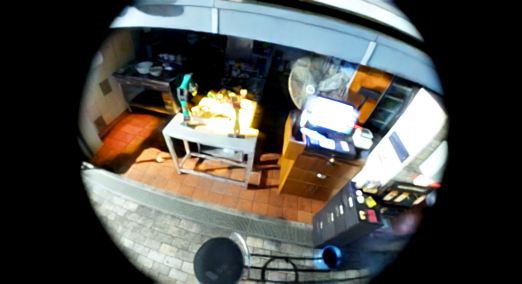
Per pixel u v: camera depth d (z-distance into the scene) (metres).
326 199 2.180
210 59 5.007
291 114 1.889
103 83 2.335
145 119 3.009
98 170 2.076
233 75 2.975
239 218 2.003
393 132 1.313
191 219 1.891
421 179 1.137
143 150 2.492
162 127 2.926
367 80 2.054
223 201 2.123
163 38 3.521
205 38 4.152
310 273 1.630
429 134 0.951
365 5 0.496
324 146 1.554
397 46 0.607
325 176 1.826
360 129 1.636
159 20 0.699
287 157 1.728
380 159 1.425
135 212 1.810
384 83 2.031
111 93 2.556
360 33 0.611
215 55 4.644
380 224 1.155
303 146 1.581
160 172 2.272
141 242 1.584
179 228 1.790
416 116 1.099
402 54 0.632
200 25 0.699
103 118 2.494
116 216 1.710
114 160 2.258
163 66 2.634
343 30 0.617
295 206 2.213
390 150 1.320
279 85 4.861
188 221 1.866
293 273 1.618
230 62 3.699
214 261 1.019
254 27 0.678
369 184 1.336
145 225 1.730
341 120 1.577
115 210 1.756
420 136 1.031
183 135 1.721
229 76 2.973
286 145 1.669
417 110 1.096
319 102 1.546
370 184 1.324
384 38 0.601
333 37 0.652
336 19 0.641
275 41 0.704
